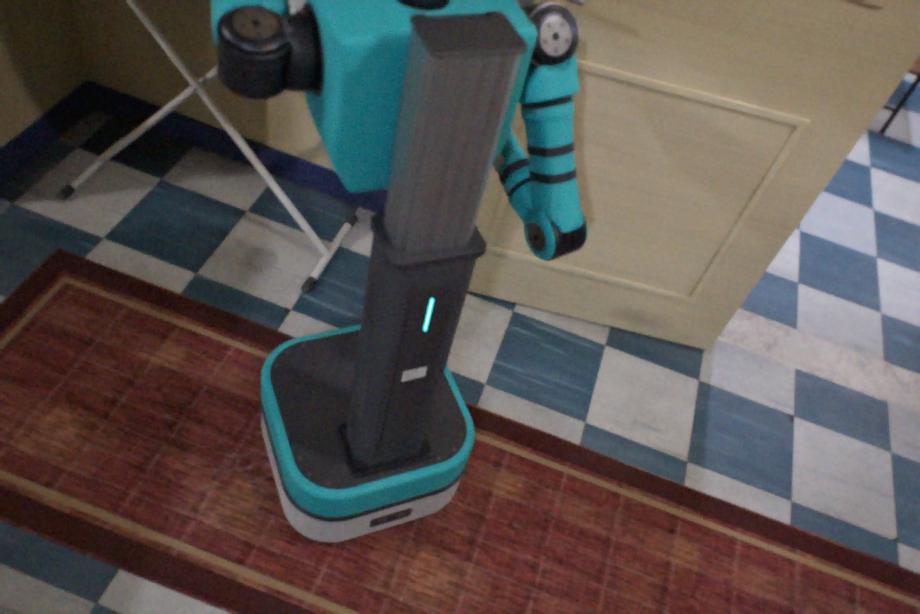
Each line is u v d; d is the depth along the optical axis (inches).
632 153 75.39
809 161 72.91
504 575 71.97
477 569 71.86
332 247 93.45
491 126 40.44
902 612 77.12
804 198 76.09
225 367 80.86
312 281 89.40
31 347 78.14
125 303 83.63
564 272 88.87
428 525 73.76
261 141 98.33
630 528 77.53
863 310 105.60
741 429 88.41
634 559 75.45
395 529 72.90
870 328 103.51
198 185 97.42
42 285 83.15
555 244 52.25
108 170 96.20
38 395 74.92
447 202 43.71
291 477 63.61
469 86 37.78
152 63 94.91
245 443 75.72
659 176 76.89
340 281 91.55
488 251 87.93
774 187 75.70
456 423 69.50
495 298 94.40
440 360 55.65
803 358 97.34
